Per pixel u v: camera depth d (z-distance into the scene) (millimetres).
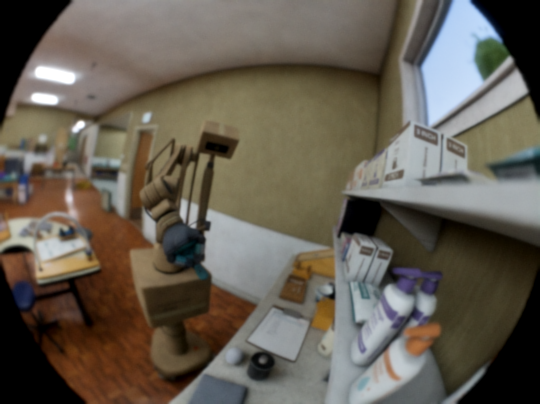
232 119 1956
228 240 1992
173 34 1137
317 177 1646
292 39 1235
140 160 3128
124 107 3226
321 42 1181
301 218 1706
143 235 2689
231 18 991
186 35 1198
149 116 2565
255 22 1045
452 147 210
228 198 1985
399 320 156
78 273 523
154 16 751
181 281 618
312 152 1655
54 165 2256
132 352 637
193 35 1216
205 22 1022
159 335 811
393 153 342
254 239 1875
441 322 174
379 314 193
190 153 705
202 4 756
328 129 1592
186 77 2260
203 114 2118
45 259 331
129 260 1831
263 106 1819
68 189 2887
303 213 1699
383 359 112
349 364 181
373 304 317
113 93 2576
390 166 355
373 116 1426
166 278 593
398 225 663
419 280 358
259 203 1855
